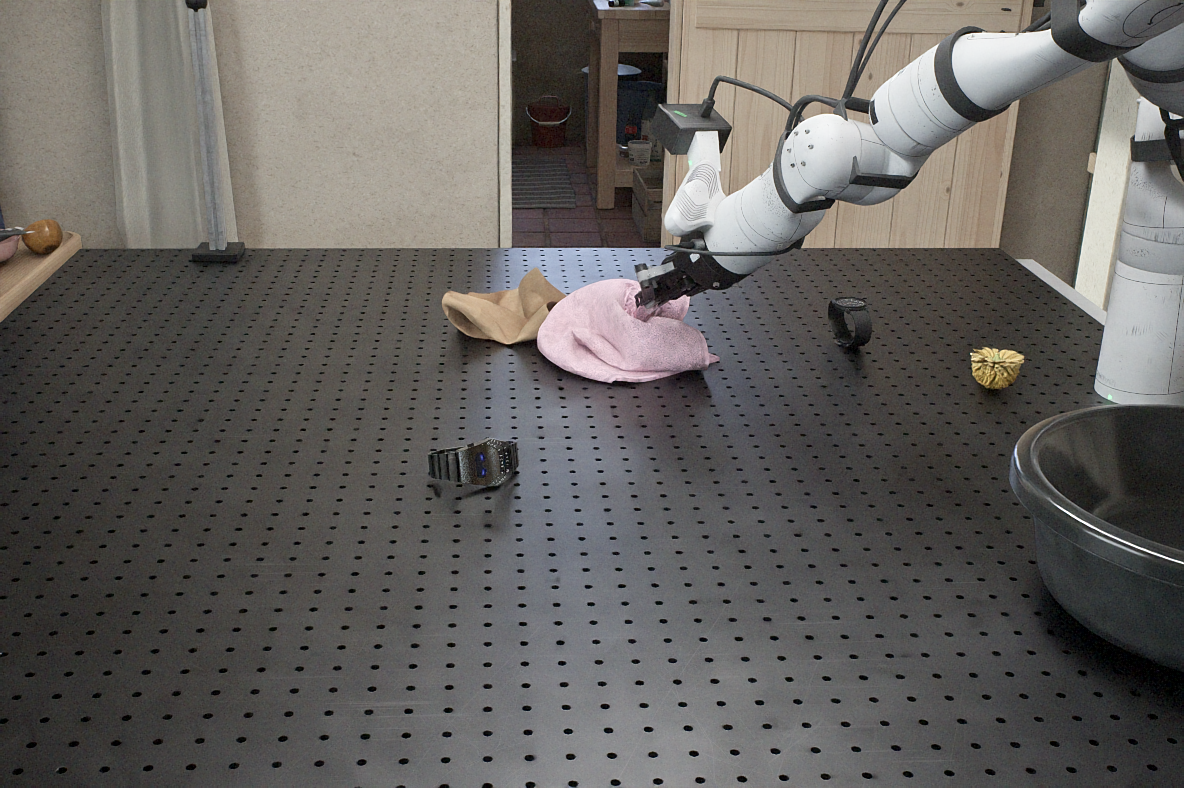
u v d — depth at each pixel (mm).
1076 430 1026
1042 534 943
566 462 1182
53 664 871
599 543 1041
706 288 1391
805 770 781
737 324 1553
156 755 784
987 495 1134
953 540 1056
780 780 772
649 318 1407
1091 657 900
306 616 932
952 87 1001
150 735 802
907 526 1077
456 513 1091
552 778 771
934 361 1445
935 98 1018
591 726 818
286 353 1434
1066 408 1324
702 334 1517
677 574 997
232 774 769
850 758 793
